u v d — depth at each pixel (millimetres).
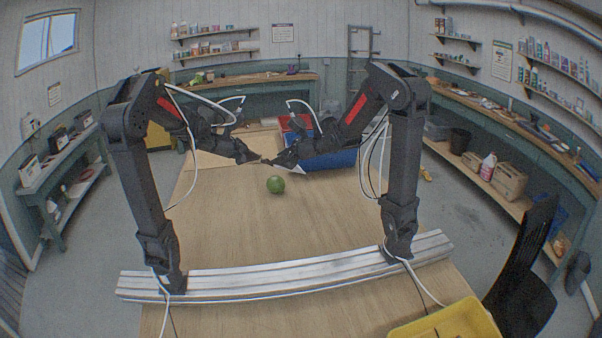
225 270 565
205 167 1088
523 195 1889
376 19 3445
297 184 968
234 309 511
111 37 2703
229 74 3439
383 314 491
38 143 1578
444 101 2503
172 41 3039
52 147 1666
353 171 1045
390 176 529
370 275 562
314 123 726
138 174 383
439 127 2888
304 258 655
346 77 3816
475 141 2686
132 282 497
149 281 509
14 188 1039
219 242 703
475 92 2512
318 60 3618
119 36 2745
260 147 1254
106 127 334
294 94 3793
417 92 427
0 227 746
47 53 1496
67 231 1768
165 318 429
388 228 549
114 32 2683
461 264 1566
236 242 705
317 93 3853
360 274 552
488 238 1747
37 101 1472
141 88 350
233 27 3047
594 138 842
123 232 1894
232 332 457
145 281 506
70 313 988
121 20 2631
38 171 1324
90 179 2348
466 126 2814
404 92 420
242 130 3381
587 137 956
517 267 831
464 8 2260
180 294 488
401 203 520
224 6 2980
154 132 3201
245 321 485
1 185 774
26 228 1186
